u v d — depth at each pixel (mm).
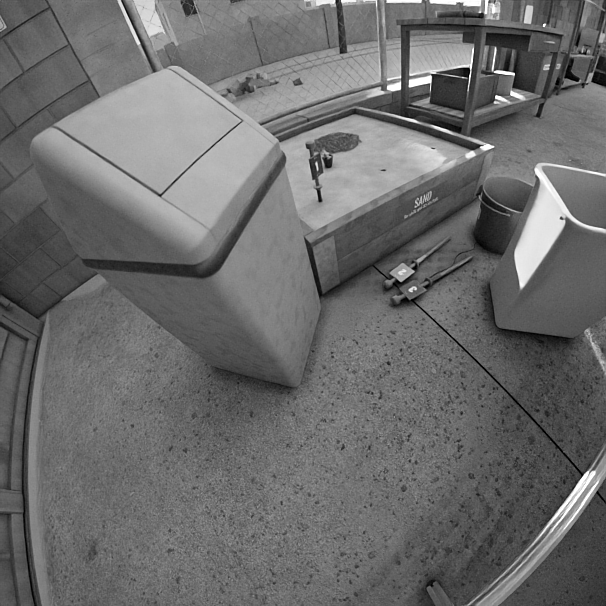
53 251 1271
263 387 847
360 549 512
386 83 1739
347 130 1416
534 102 1563
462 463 581
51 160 220
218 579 507
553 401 593
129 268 379
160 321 613
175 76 358
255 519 603
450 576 419
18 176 922
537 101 1575
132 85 302
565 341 681
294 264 639
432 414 681
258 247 451
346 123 1503
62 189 255
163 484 696
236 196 365
